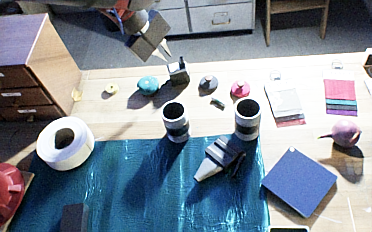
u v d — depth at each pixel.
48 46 0.978
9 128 1.099
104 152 0.991
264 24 2.515
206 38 2.519
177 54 2.467
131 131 1.022
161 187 0.901
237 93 1.027
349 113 0.945
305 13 2.520
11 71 0.887
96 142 1.016
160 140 0.987
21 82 0.924
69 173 0.968
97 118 1.070
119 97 1.107
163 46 0.974
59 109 1.049
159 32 0.933
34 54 0.905
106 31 2.736
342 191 0.827
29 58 0.872
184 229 0.829
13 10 2.706
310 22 2.458
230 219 0.826
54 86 1.001
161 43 0.960
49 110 1.037
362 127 0.918
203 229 0.822
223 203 0.852
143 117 1.045
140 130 1.019
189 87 1.088
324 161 0.878
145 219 0.857
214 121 0.999
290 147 0.894
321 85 1.018
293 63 1.083
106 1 0.615
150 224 0.848
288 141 0.926
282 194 0.826
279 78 1.047
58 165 0.943
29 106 1.027
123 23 0.835
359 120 0.932
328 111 0.960
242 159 0.901
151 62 2.458
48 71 0.971
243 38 2.463
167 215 0.854
